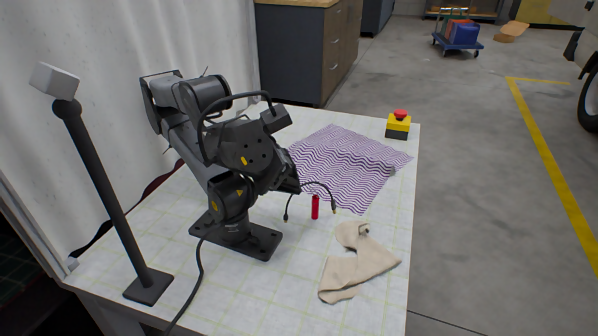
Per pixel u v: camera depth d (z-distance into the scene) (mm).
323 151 900
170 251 632
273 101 3094
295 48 2614
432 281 1456
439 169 2171
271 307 536
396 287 567
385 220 703
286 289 563
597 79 2613
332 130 1037
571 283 1453
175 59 802
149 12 693
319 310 532
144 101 674
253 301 545
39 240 529
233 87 1099
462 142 2464
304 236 665
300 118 1110
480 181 2063
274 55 2710
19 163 511
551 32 5388
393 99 3136
